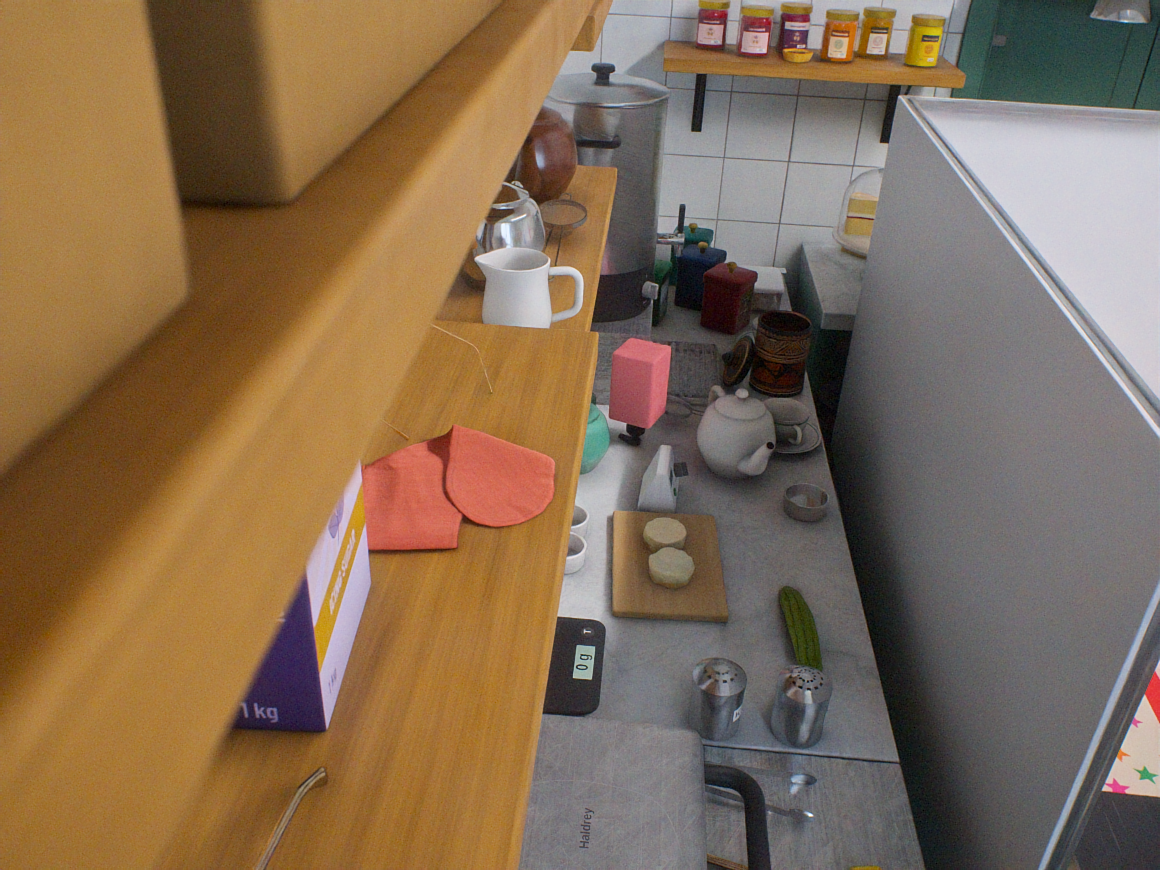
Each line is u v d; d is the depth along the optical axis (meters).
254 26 0.131
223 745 0.467
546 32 0.311
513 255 1.021
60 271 0.088
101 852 0.073
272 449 0.101
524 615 0.553
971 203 1.344
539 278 0.981
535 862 0.925
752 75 2.115
